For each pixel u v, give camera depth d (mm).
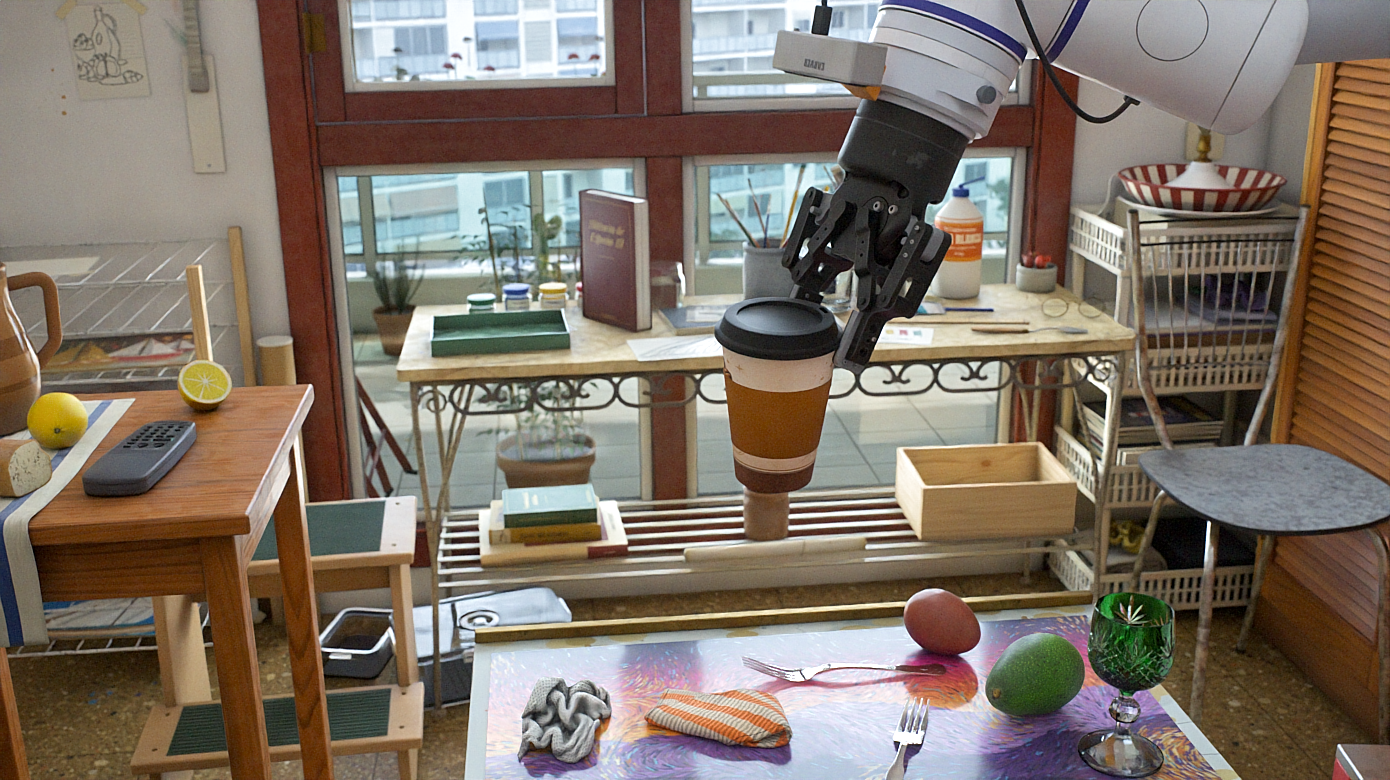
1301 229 2451
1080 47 863
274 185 2634
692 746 1169
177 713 2120
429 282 5006
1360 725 2436
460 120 2641
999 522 2631
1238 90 850
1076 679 1187
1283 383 2644
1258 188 2511
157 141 2585
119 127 2570
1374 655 2378
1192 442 2791
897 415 4091
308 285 2686
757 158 2747
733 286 5136
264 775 1364
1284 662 2664
